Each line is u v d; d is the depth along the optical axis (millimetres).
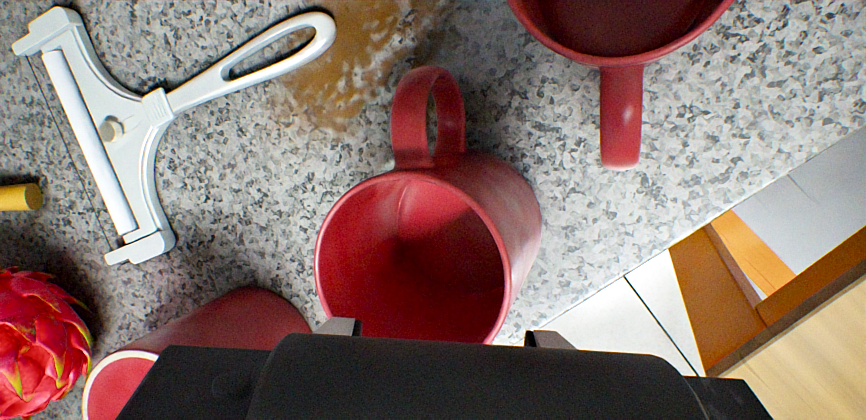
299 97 342
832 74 265
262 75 335
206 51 354
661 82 286
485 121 314
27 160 411
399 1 315
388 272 313
